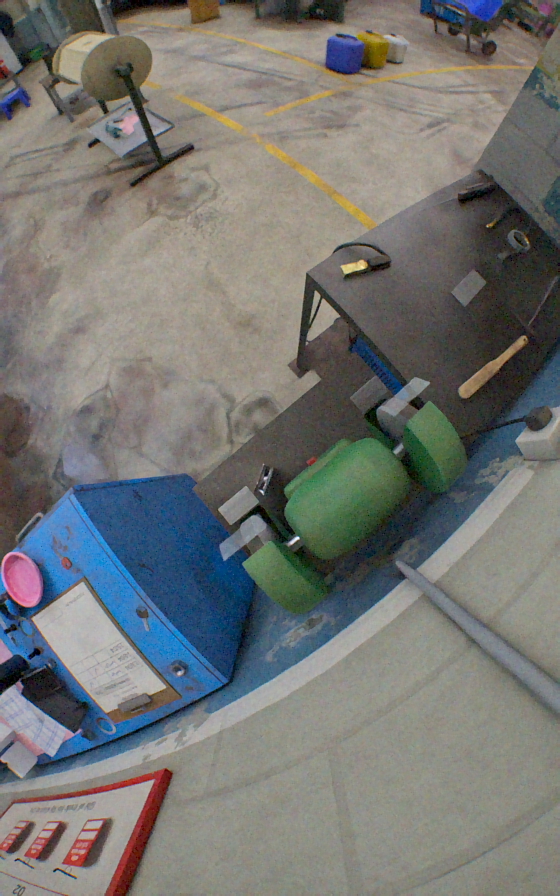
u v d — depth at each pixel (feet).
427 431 1.346
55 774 1.397
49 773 1.437
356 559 2.319
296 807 0.618
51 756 1.622
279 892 0.280
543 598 0.784
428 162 5.389
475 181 2.479
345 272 2.313
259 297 5.083
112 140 4.807
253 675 1.708
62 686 1.714
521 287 2.370
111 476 4.852
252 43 5.992
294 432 2.069
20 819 0.682
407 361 2.307
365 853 0.350
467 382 2.179
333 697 1.107
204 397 4.949
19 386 4.991
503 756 0.425
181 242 5.191
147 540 2.302
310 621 1.925
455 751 0.538
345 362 2.106
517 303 2.355
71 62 2.603
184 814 0.734
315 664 1.434
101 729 1.680
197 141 5.448
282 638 1.954
